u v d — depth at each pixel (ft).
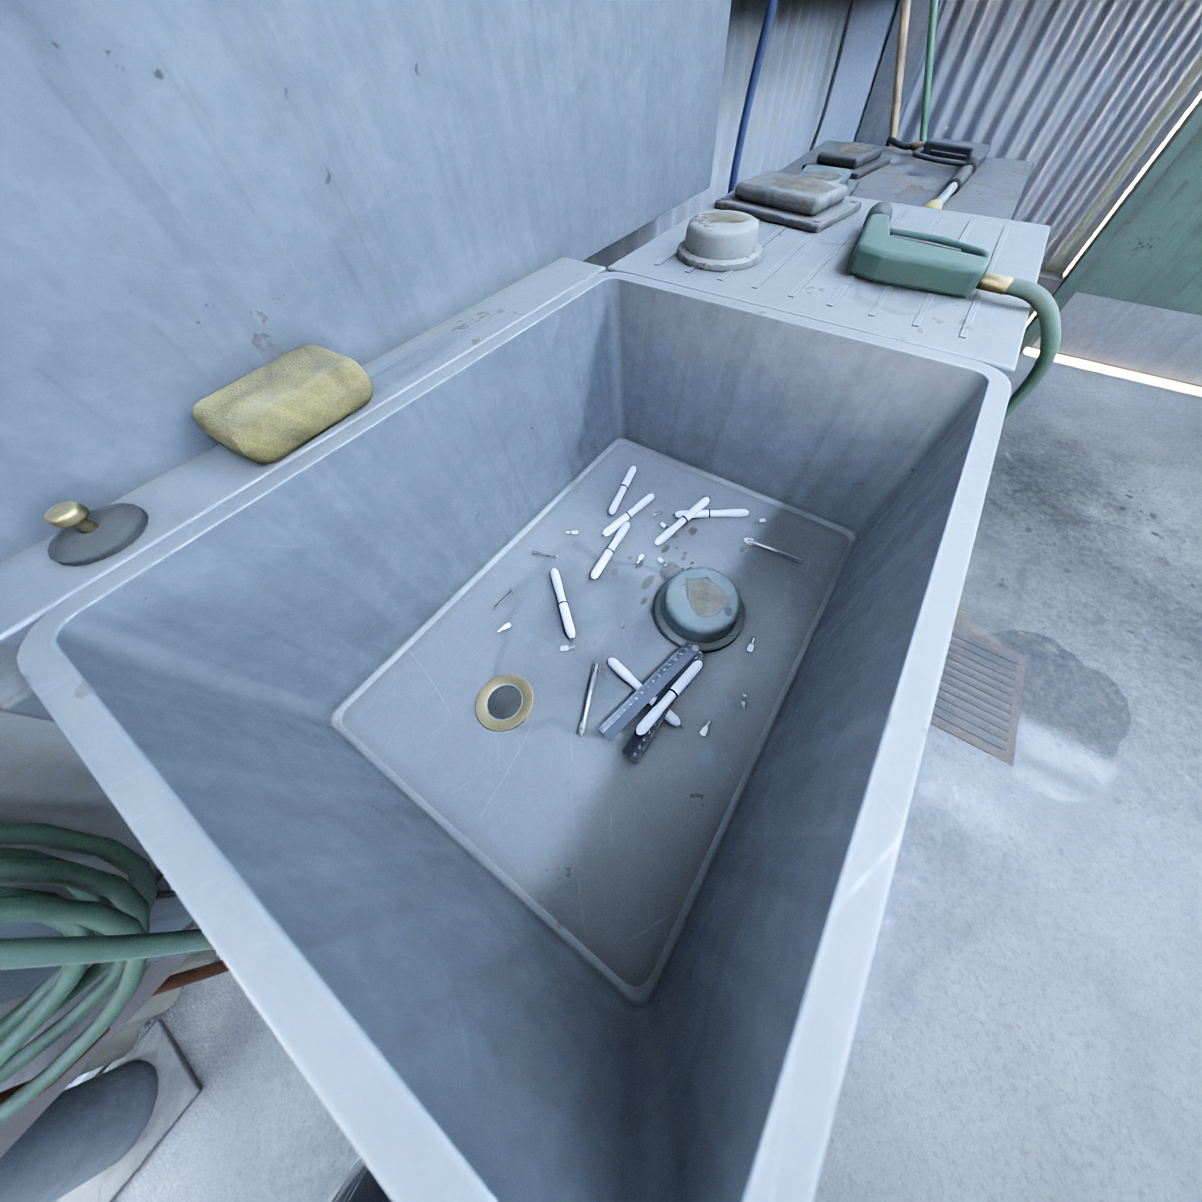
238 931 0.592
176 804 0.685
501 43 1.360
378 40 1.115
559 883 1.291
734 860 1.113
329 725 1.549
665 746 1.513
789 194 2.112
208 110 0.937
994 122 5.358
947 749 3.310
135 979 1.396
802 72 3.835
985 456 1.129
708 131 2.469
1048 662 3.703
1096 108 4.905
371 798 1.212
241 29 0.924
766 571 1.943
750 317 1.642
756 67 2.523
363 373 1.257
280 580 1.225
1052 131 5.178
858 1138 2.222
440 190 1.408
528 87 1.494
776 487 2.127
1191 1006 2.479
